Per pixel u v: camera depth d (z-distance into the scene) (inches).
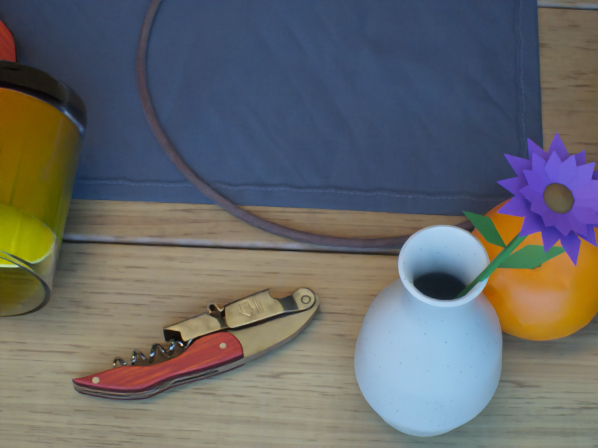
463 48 32.33
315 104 31.69
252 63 32.16
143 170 30.97
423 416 26.70
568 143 31.30
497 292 28.11
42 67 32.12
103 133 31.37
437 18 32.69
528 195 21.28
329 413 28.60
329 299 29.69
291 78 31.98
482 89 31.86
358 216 30.52
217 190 30.75
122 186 30.80
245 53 32.27
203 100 31.73
